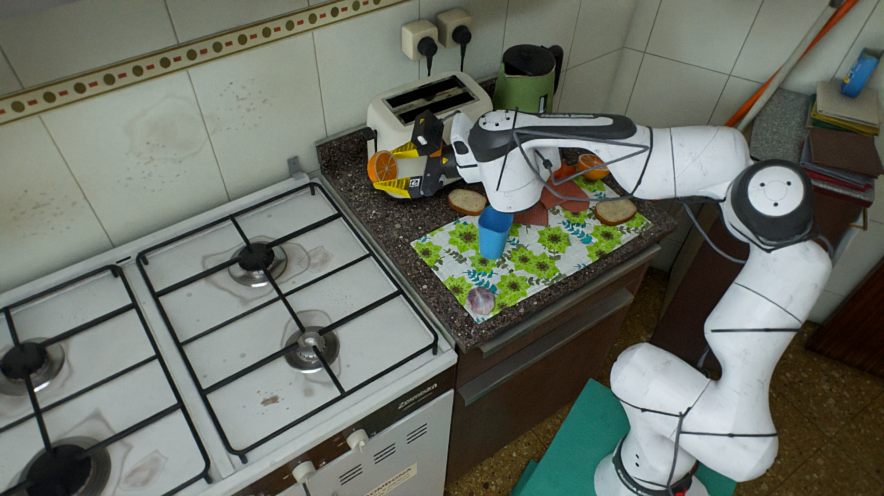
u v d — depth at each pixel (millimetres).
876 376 2213
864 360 2181
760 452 866
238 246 1357
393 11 1313
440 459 1565
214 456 1057
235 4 1107
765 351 884
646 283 2432
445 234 1343
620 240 1354
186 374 1151
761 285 892
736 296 913
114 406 1113
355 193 1410
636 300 2378
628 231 1371
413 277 1268
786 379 2189
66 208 1180
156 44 1074
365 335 1229
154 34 1061
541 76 1365
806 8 1610
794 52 1530
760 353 884
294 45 1230
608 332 1713
